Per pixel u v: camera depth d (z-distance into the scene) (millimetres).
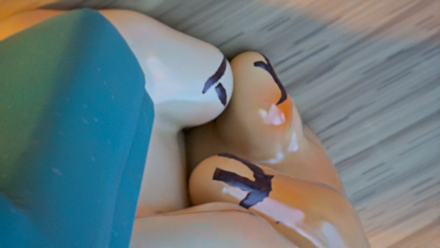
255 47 129
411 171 153
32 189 59
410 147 149
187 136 135
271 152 126
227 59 129
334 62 133
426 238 166
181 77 115
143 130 80
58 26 82
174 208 108
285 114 123
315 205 113
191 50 117
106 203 66
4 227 51
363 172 151
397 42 133
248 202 110
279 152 127
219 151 128
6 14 118
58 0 118
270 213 111
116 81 77
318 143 136
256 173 112
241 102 123
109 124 72
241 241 98
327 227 112
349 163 149
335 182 131
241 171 111
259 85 123
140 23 114
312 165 129
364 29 130
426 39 134
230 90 120
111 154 70
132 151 76
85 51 76
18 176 60
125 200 71
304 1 125
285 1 124
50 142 64
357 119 142
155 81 113
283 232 112
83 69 74
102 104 73
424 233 165
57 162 63
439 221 163
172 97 115
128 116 76
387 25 131
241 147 126
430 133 147
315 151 132
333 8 127
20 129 67
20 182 59
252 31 127
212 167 111
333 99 138
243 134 124
